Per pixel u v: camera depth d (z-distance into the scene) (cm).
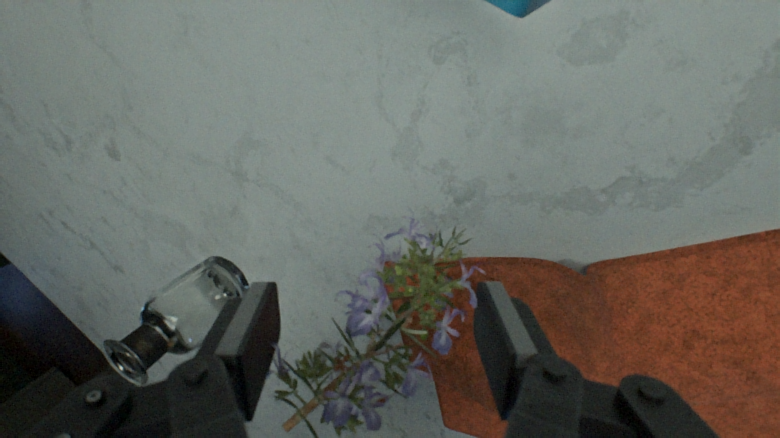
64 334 374.3
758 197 21.3
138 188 45.9
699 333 24.8
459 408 39.3
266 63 30.4
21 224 65.2
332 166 32.4
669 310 25.5
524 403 8.8
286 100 31.3
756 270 22.5
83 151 47.1
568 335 28.5
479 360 32.3
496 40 23.0
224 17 30.1
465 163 27.4
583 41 21.3
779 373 23.3
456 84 25.1
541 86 23.1
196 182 40.9
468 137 26.4
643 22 19.9
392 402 44.5
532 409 8.7
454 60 24.5
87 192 51.3
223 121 35.2
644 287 25.7
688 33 19.3
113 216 51.3
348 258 36.7
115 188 48.0
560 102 23.1
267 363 12.7
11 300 393.8
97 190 50.0
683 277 24.4
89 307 69.9
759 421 26.7
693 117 20.8
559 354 29.3
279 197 36.7
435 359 35.8
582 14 20.7
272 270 42.4
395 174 30.2
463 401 38.6
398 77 26.5
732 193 21.7
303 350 47.2
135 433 8.9
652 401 8.9
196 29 31.7
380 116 28.4
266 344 12.5
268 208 38.1
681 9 19.1
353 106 29.0
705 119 20.6
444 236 31.0
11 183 59.5
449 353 34.7
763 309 23.0
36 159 52.8
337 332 42.7
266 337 12.5
